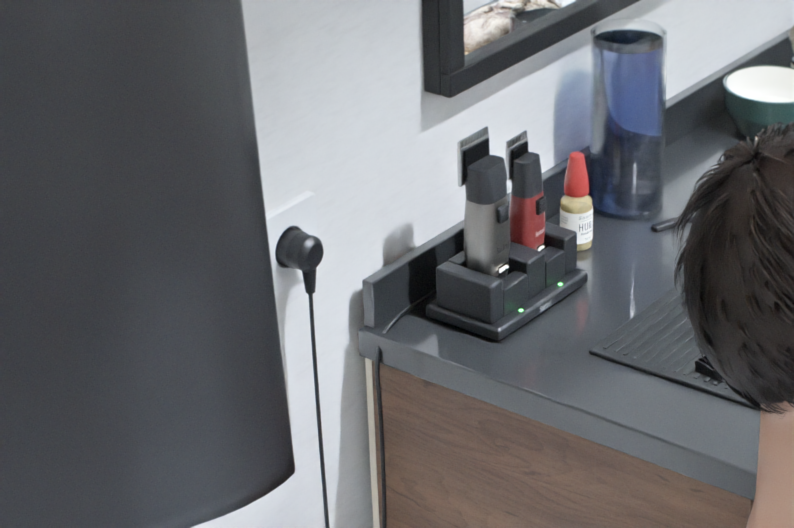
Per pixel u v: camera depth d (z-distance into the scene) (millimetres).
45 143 1557
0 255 1551
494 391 2009
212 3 1651
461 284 2058
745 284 1186
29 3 1493
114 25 1574
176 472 1781
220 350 1763
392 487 2171
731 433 1915
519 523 2081
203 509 1811
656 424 1930
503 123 2210
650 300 2130
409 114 2073
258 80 1874
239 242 1746
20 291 1581
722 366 1231
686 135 2474
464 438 2076
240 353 1781
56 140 1566
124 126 1617
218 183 1707
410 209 2123
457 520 2133
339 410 2129
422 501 2153
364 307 2082
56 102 1553
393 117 2053
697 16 2470
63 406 1660
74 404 1671
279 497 2091
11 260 1563
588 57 2304
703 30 2491
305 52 1915
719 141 2459
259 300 1785
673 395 1973
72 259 1621
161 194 1666
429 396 2080
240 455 1816
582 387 1987
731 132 2481
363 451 2185
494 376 2006
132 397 1722
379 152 2052
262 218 1768
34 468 1651
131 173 1639
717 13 2506
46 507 1676
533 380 1999
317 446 2117
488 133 2037
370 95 2013
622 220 2284
